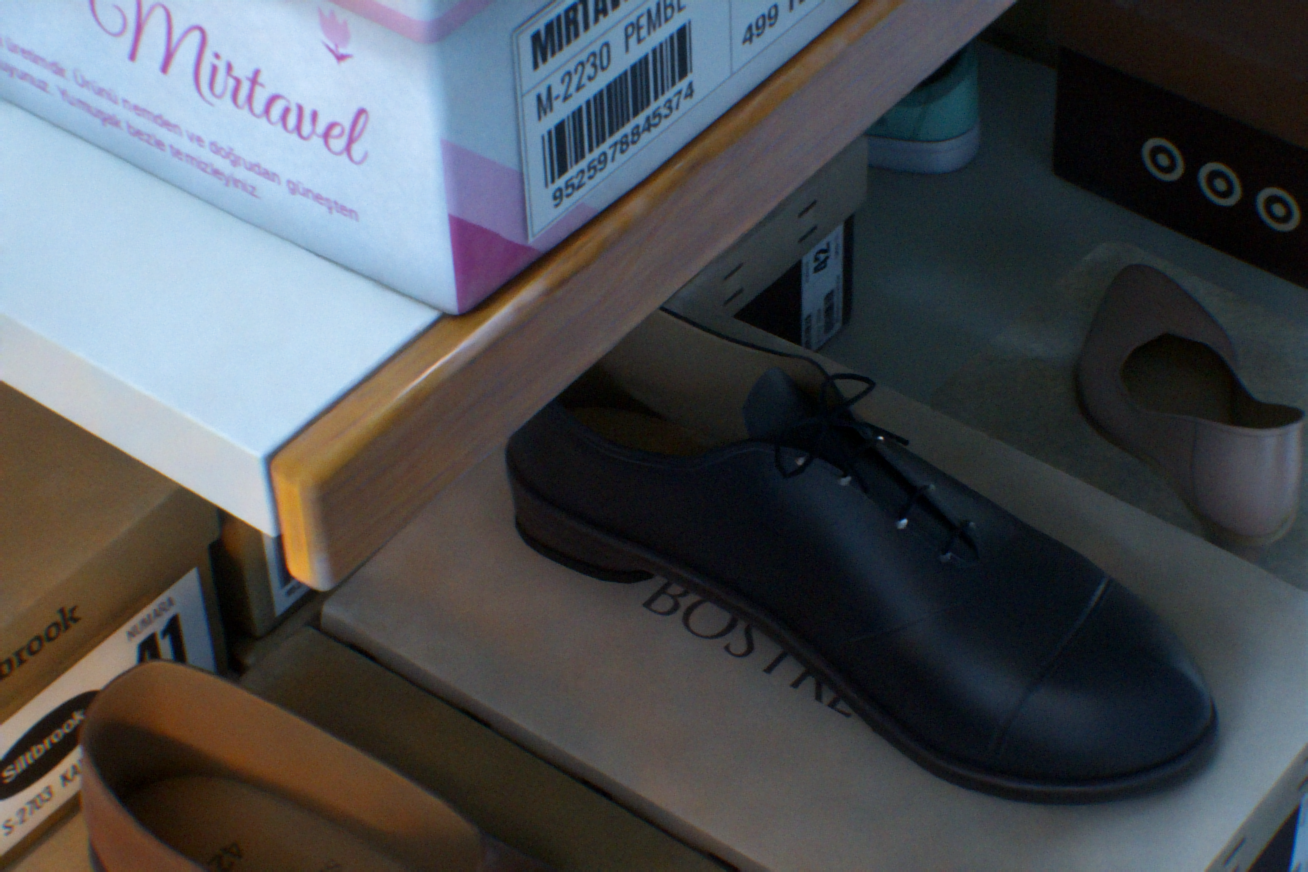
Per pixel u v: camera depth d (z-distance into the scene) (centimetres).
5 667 106.5
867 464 112.1
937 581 110.7
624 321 64.1
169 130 62.3
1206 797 111.0
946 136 156.6
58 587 107.0
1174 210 153.4
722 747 113.2
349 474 58.2
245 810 108.4
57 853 110.9
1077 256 153.1
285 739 106.6
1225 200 150.8
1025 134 160.3
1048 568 112.0
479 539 121.3
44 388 61.6
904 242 154.2
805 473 111.3
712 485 112.3
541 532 119.8
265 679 116.8
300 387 59.1
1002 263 152.9
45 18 62.8
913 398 145.8
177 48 60.4
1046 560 112.4
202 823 108.0
